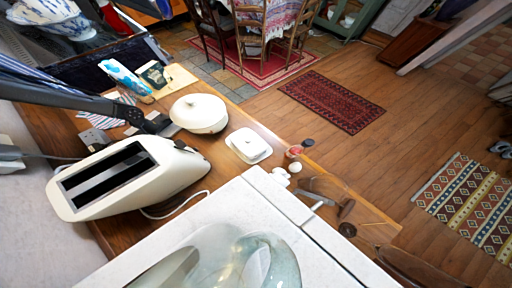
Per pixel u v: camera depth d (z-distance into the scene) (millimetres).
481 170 1300
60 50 595
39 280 183
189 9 1298
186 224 132
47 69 569
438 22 1326
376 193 1233
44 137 351
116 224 300
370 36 1930
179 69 570
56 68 579
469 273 1023
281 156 434
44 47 603
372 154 1369
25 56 576
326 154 1371
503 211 1170
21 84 200
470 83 1705
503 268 1033
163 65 816
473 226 1130
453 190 1235
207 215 135
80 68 621
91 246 250
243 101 1620
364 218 368
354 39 2019
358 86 1695
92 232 266
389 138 1433
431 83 1708
